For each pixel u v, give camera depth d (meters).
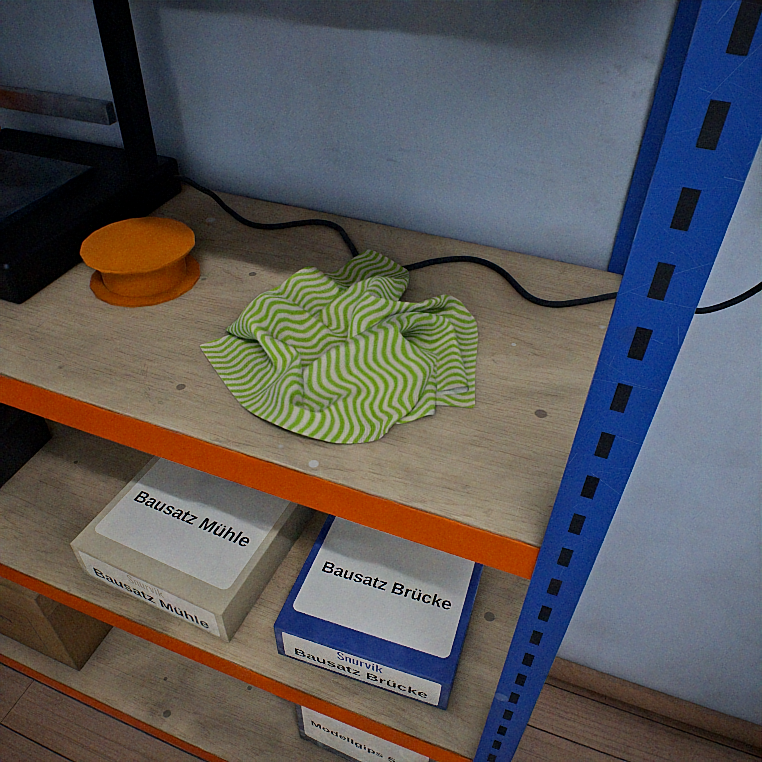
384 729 0.777
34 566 0.917
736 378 0.802
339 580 0.838
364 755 1.069
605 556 1.080
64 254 0.722
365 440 0.549
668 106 0.643
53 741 1.212
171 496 0.932
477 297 0.719
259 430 0.556
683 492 0.940
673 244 0.306
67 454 1.079
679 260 0.309
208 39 0.781
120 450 1.089
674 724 1.269
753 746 1.238
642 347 0.344
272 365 0.601
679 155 0.281
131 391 0.589
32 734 1.220
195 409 0.573
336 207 0.861
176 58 0.811
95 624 1.228
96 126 0.920
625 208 0.720
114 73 0.739
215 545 0.872
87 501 1.007
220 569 0.844
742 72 0.254
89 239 0.707
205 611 0.810
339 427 0.550
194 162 0.898
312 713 1.047
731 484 0.900
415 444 0.549
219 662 0.836
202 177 0.908
